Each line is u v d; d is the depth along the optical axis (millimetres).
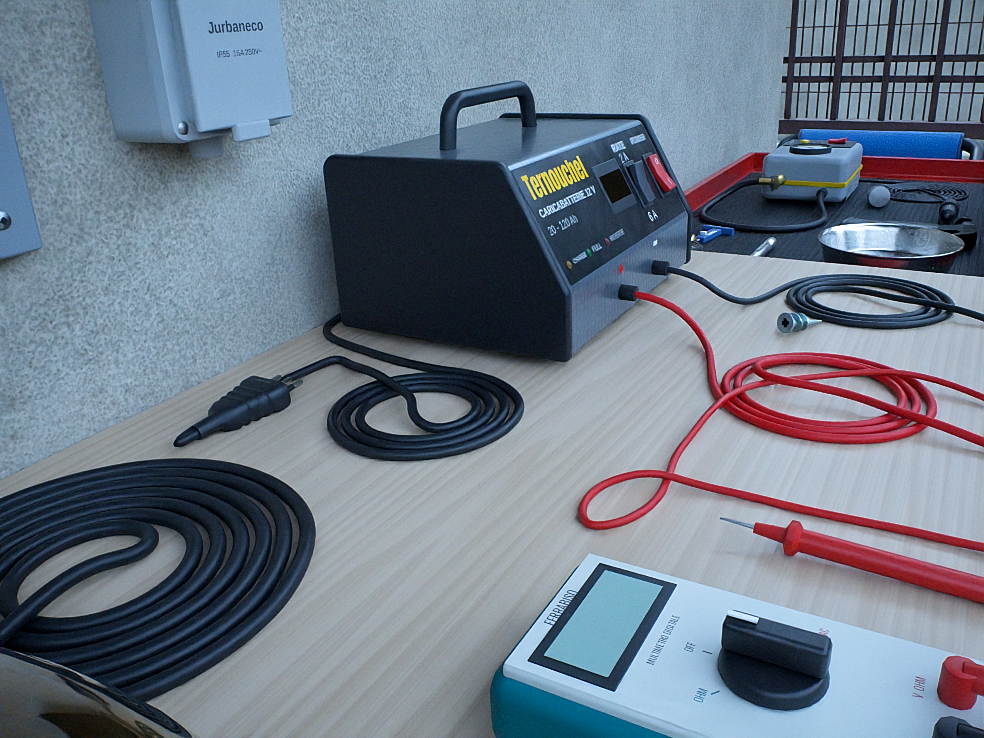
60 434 501
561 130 691
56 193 476
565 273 553
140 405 548
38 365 482
